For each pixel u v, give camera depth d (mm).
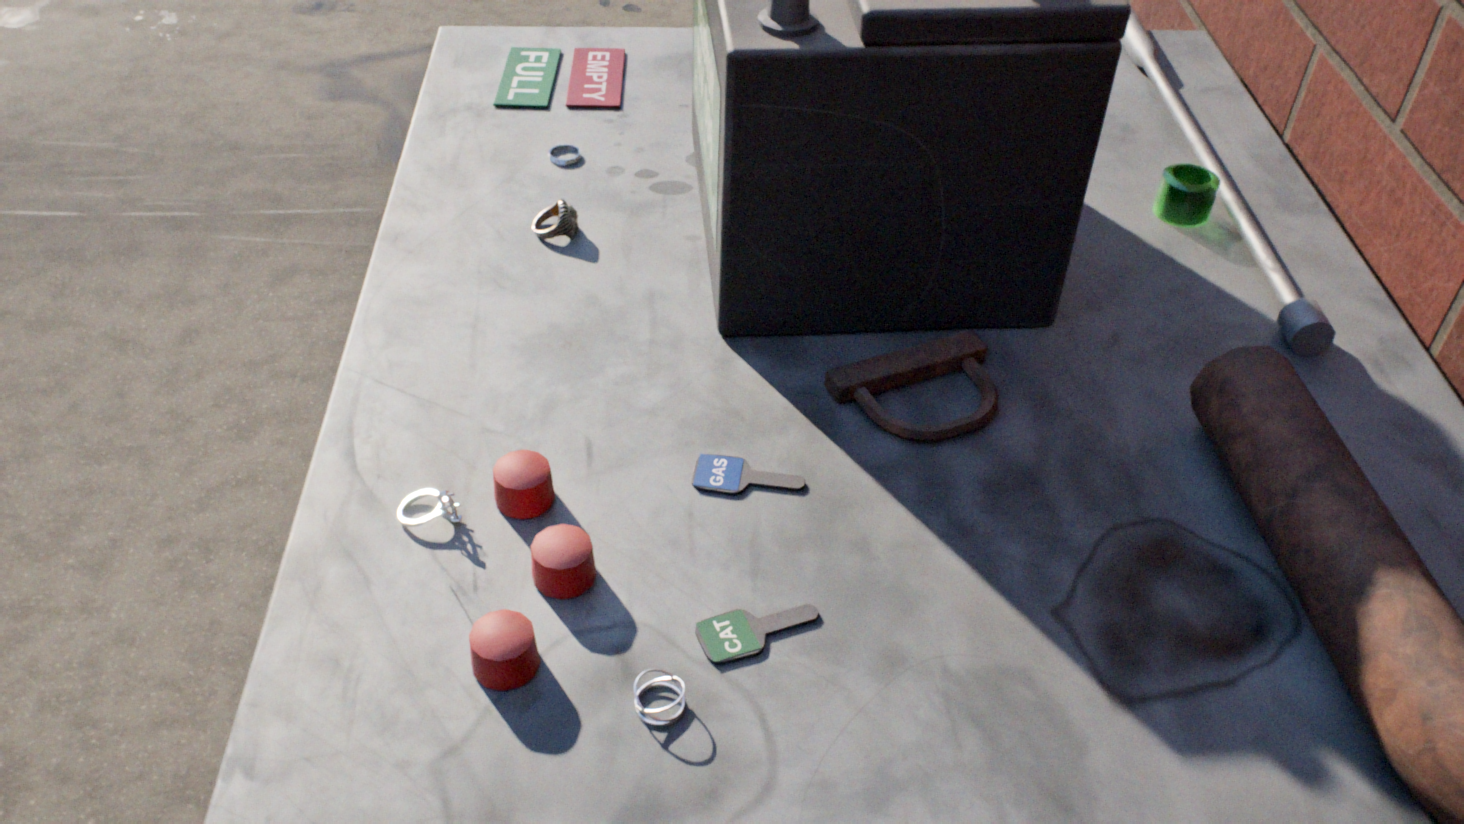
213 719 1483
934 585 540
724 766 474
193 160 2386
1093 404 627
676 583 539
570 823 455
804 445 602
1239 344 664
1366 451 605
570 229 722
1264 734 488
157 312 2046
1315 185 820
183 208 2267
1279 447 546
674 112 834
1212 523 569
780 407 622
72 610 1597
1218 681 506
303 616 522
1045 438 609
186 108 2529
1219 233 740
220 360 1960
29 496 1741
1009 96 579
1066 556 553
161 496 1745
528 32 915
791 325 657
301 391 1911
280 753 474
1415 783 453
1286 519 528
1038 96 581
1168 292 697
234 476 1776
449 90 851
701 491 579
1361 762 479
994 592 538
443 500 553
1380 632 475
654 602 531
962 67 568
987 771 474
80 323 2021
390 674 502
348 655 508
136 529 1700
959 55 564
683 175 777
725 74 566
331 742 478
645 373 639
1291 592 540
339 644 512
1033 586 541
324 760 473
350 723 485
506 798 462
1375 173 750
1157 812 462
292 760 472
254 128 2476
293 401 1894
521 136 808
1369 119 757
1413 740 451
